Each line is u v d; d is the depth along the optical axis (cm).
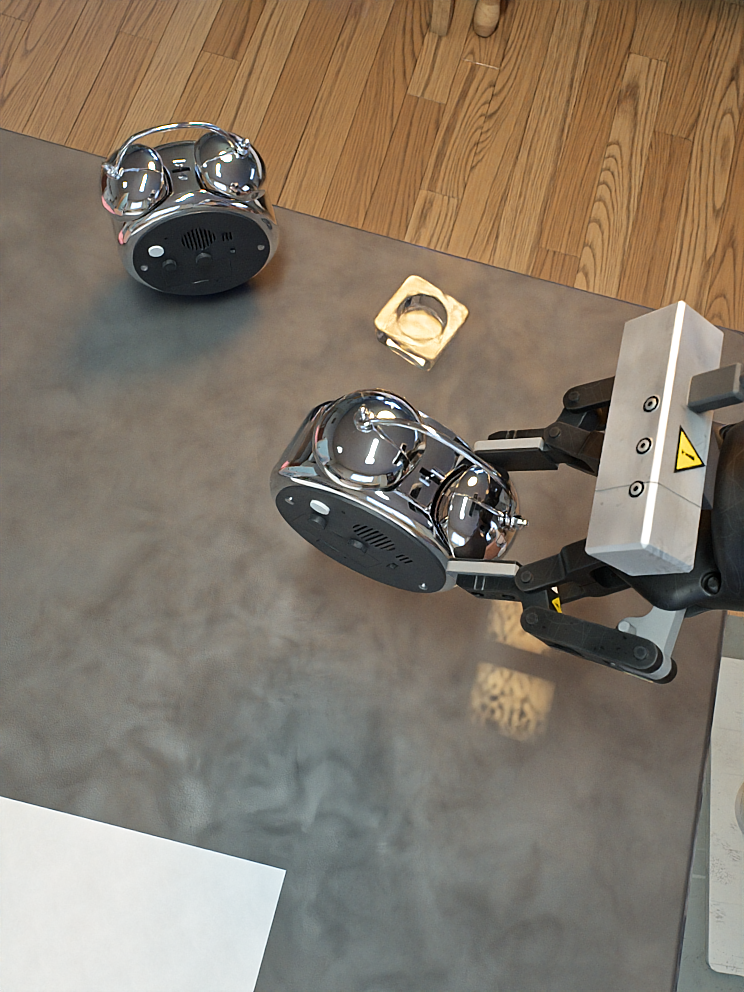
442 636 60.4
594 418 38.0
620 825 57.3
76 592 59.6
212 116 160.0
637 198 160.9
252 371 65.8
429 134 162.3
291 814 56.1
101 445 63.1
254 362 66.0
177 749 56.8
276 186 156.3
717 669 61.8
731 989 92.9
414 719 58.4
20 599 59.2
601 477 27.4
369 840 55.9
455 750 58.0
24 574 59.7
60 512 61.3
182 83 161.9
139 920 53.6
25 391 64.0
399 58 167.4
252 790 56.4
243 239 59.9
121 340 65.8
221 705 57.9
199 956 53.2
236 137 56.1
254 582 60.6
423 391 66.3
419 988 53.5
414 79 166.0
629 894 56.0
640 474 26.0
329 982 53.2
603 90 168.4
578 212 159.1
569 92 167.6
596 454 34.9
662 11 175.7
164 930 53.5
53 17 164.5
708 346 28.1
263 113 161.1
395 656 59.7
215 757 56.8
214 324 66.8
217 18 167.3
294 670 58.9
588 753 58.6
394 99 164.2
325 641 59.7
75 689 57.6
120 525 61.3
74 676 57.8
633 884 56.2
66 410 63.7
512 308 69.1
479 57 168.8
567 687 59.9
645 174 162.8
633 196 161.0
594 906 55.6
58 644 58.4
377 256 69.8
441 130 162.7
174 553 60.9
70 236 68.3
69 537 60.8
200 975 52.9
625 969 54.6
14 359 64.7
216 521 61.9
